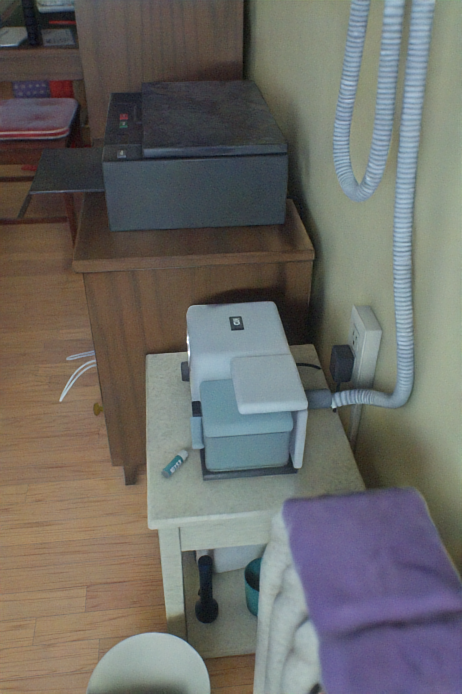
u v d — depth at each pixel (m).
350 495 0.626
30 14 1.795
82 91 3.421
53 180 1.251
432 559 0.569
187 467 0.944
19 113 2.126
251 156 1.121
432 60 0.696
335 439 0.993
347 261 1.067
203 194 1.151
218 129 1.168
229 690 1.125
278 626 0.657
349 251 1.052
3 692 1.119
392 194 0.841
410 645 0.504
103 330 1.195
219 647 1.128
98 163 1.324
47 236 2.488
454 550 0.718
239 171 1.132
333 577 0.554
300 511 0.609
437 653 0.499
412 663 0.494
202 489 0.911
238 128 1.174
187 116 1.227
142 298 1.163
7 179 2.477
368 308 0.954
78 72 1.884
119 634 1.205
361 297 1.003
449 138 0.667
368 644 0.504
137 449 1.395
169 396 1.070
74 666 1.156
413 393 0.811
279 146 1.113
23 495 1.468
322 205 1.209
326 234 1.193
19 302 2.113
